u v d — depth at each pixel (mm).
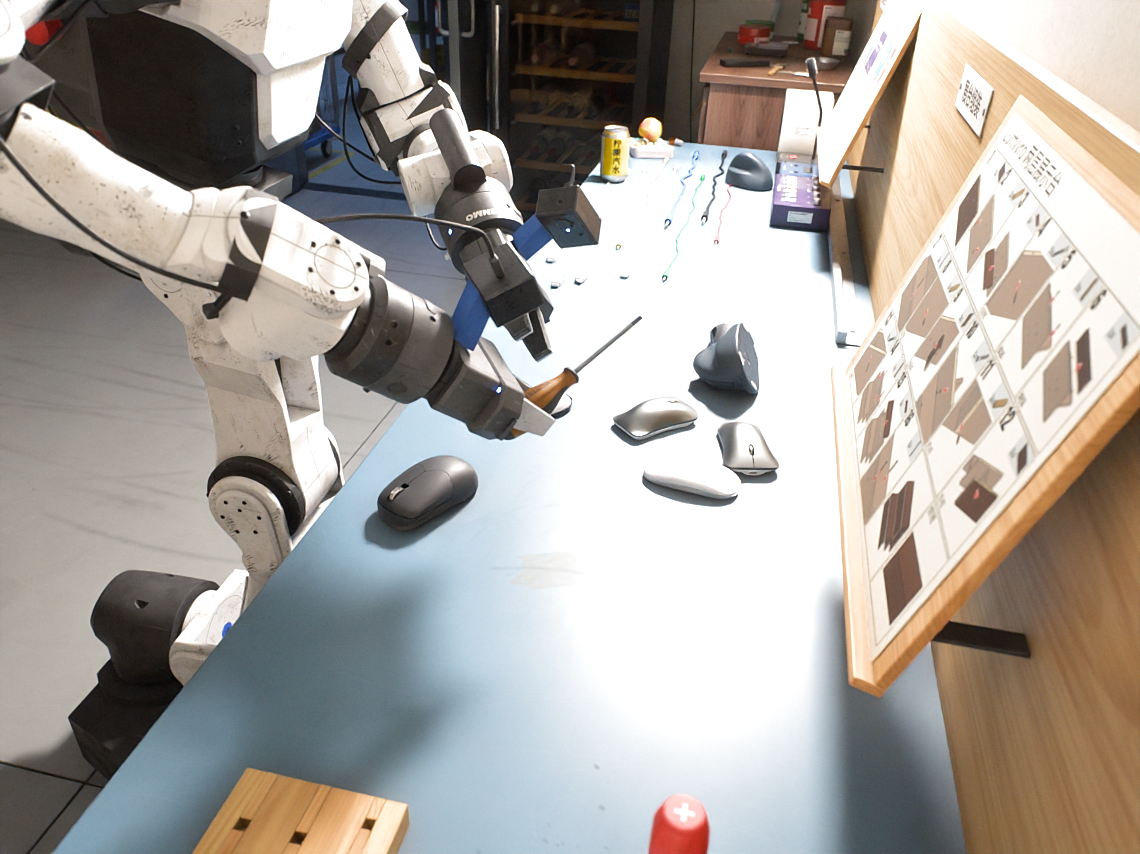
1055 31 766
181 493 2252
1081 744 474
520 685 743
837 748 702
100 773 1544
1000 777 584
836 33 2665
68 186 530
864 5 2720
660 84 3614
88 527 2119
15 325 3030
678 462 1009
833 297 1487
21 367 2779
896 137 1496
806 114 2204
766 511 971
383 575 853
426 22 9598
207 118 893
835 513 974
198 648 1370
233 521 1197
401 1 9553
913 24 1441
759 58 2609
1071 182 599
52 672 1733
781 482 1021
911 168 1297
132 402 2626
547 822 635
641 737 702
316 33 945
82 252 1090
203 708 708
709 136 2436
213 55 852
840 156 1582
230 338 674
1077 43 704
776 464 1030
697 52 3775
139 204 559
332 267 627
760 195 2021
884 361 828
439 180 945
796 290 1532
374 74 1144
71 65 903
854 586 643
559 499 973
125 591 1441
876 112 1837
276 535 1205
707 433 1108
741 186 2056
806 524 954
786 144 2250
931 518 587
